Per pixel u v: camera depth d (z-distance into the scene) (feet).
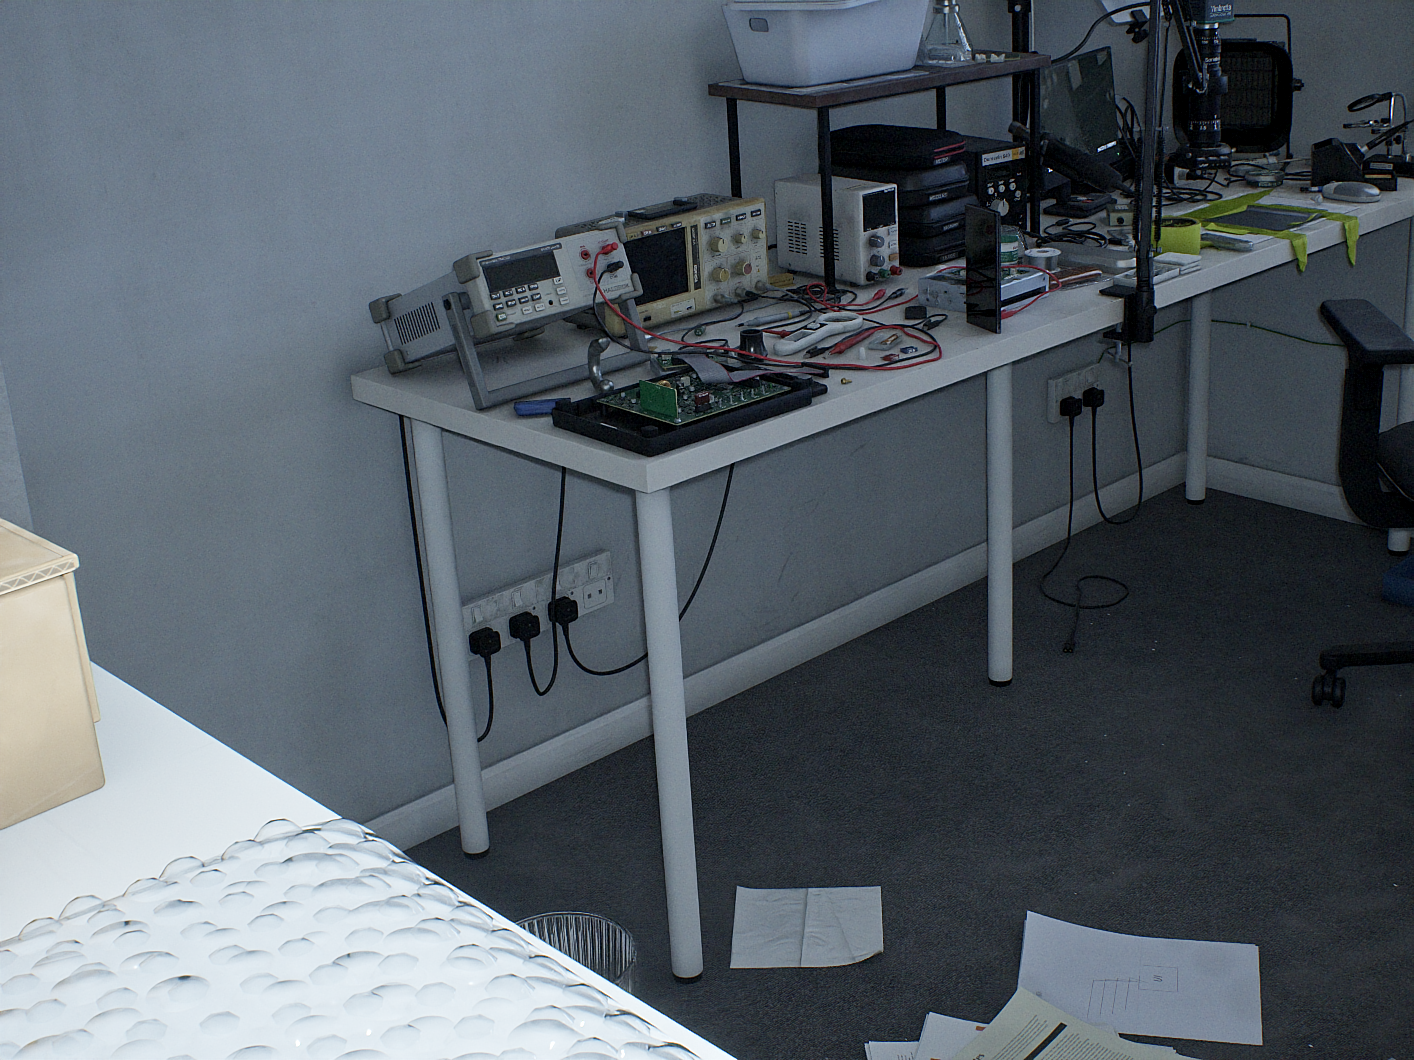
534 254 7.503
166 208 7.431
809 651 10.713
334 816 1.180
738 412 7.024
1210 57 9.708
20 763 1.184
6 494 6.793
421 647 8.818
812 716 10.053
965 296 8.425
